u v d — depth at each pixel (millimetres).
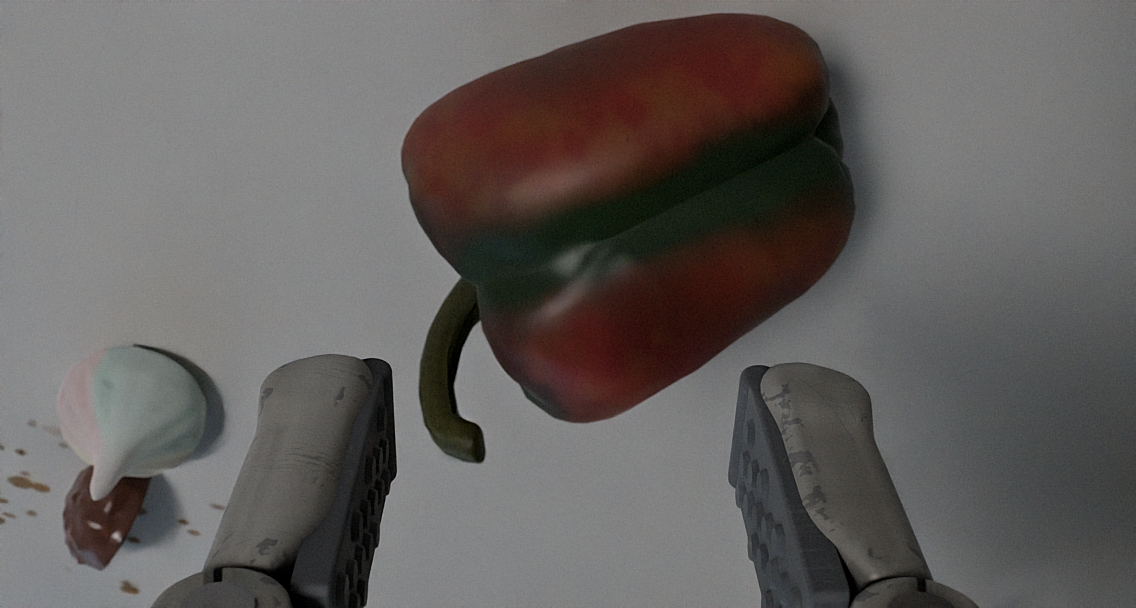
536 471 354
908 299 327
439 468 352
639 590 384
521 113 235
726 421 347
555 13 278
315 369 130
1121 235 319
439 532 366
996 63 290
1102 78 293
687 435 349
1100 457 363
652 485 359
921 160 303
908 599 102
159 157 292
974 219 314
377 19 276
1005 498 370
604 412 253
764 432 125
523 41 281
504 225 234
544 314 236
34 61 277
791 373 131
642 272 234
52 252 305
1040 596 396
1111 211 315
